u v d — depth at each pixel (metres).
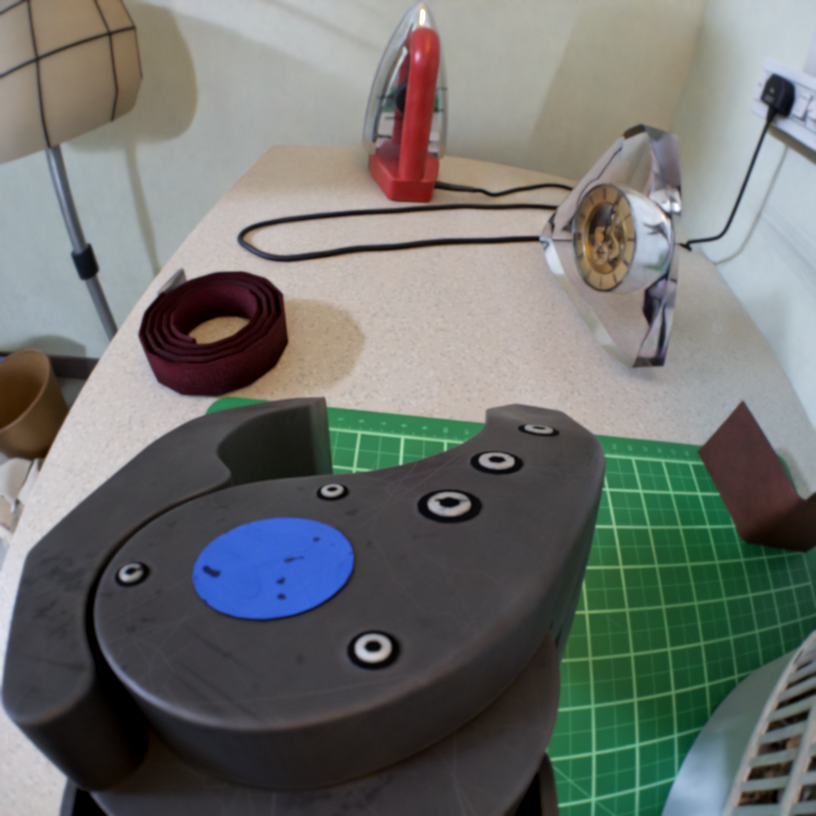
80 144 0.628
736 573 0.221
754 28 0.302
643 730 0.163
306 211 0.437
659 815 0.131
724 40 0.377
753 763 0.096
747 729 0.121
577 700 0.175
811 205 0.313
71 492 0.215
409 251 0.400
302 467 0.116
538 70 0.557
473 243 0.421
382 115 0.447
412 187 0.453
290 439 0.110
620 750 0.157
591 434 0.086
